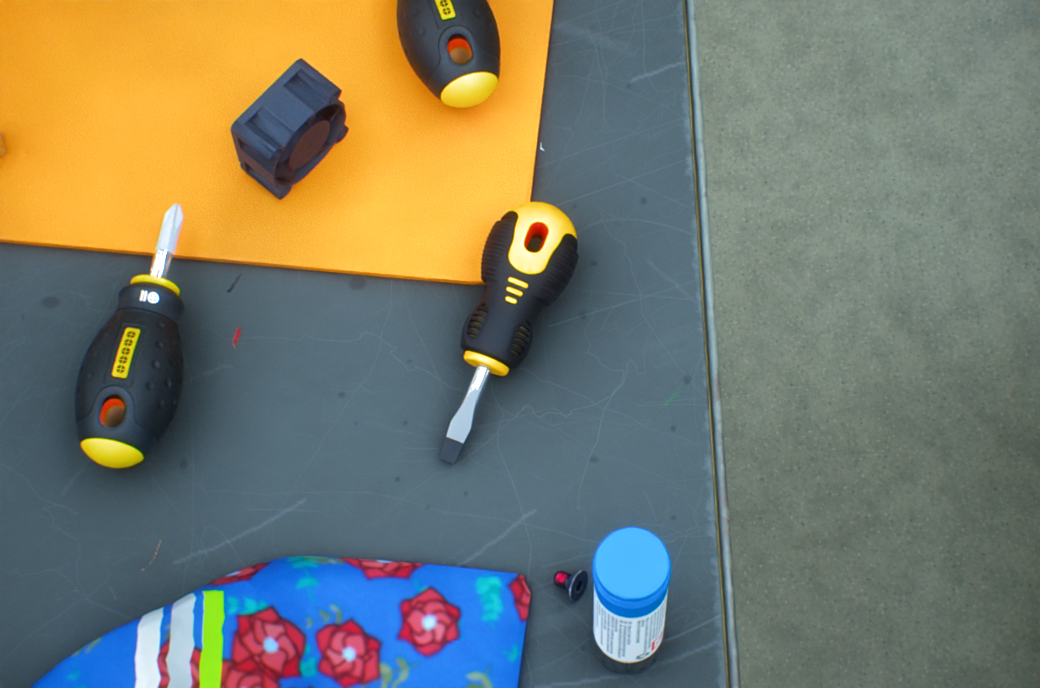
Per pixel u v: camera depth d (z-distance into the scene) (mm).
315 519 1003
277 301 1036
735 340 1954
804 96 2028
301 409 1020
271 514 1004
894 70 2035
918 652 1866
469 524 1002
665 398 1020
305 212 1047
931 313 1961
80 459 1013
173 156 1057
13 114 1064
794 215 1991
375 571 987
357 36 1076
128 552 999
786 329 1957
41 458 1014
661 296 1035
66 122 1063
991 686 1857
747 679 1860
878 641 1869
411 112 1063
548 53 1075
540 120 1064
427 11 1038
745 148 2012
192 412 1020
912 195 1996
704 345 1028
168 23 1079
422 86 1067
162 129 1061
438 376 1024
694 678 979
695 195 1052
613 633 936
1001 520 1901
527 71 1069
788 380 1942
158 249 1023
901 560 1891
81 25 1079
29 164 1056
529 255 1006
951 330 1955
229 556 998
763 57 2041
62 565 998
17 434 1017
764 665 1864
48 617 991
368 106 1064
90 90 1068
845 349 1951
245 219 1046
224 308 1036
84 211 1048
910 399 1936
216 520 1004
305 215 1047
